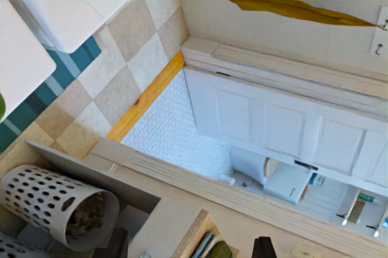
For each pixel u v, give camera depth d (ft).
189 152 11.230
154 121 8.965
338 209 14.217
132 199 6.057
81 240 6.140
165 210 4.926
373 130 7.789
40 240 6.539
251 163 13.748
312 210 14.298
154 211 4.941
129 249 4.704
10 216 6.346
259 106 8.878
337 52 7.268
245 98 8.922
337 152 8.908
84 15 1.593
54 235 5.508
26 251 5.271
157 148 9.567
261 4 6.828
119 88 7.437
